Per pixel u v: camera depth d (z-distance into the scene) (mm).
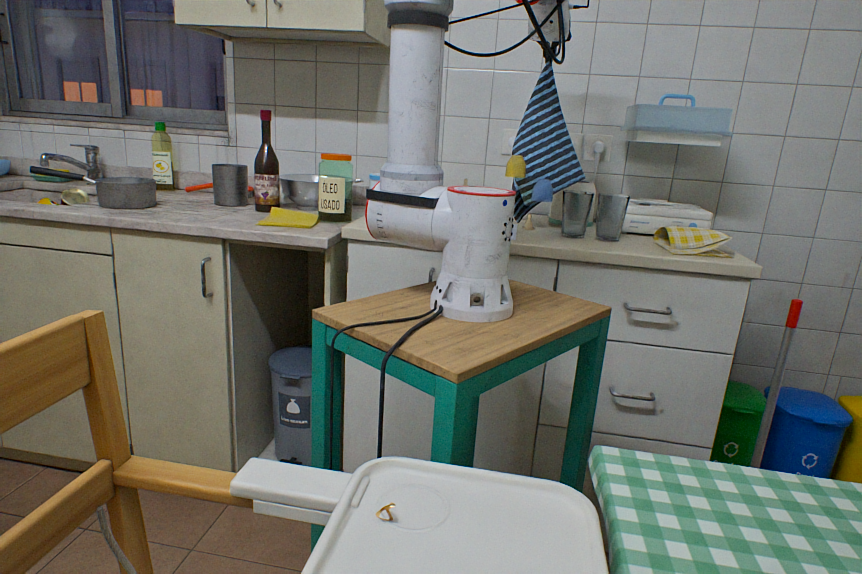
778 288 1800
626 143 1766
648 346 1382
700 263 1296
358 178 1949
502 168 1854
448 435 760
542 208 1865
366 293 1477
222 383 1574
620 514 633
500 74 1778
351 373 1549
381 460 685
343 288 1572
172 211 1619
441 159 1883
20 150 2157
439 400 761
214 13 1567
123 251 1517
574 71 1737
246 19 1556
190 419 1626
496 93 1795
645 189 1792
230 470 1650
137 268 1524
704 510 649
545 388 1459
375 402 1560
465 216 900
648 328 1370
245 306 1606
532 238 1439
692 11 1639
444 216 923
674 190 1777
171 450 1669
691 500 666
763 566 568
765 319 1832
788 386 1877
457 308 927
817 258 1756
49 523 587
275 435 1780
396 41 908
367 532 583
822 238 1740
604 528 1537
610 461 735
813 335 1819
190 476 677
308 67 1879
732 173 1735
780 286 1797
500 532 595
